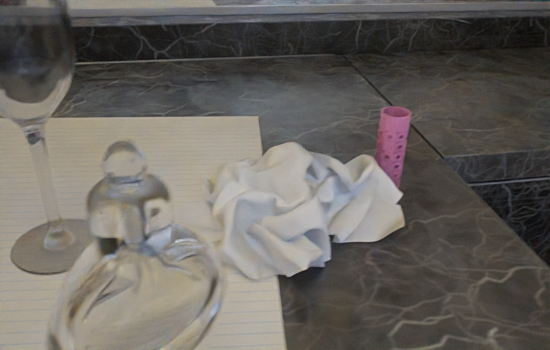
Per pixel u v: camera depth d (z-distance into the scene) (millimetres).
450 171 451
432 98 596
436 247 359
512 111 570
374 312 304
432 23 736
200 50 690
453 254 353
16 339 279
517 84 645
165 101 566
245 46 699
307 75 651
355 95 598
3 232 359
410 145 492
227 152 469
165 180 424
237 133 503
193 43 683
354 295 316
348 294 317
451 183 434
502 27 761
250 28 689
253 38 696
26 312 296
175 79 625
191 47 685
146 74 637
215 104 563
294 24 698
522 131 526
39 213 379
